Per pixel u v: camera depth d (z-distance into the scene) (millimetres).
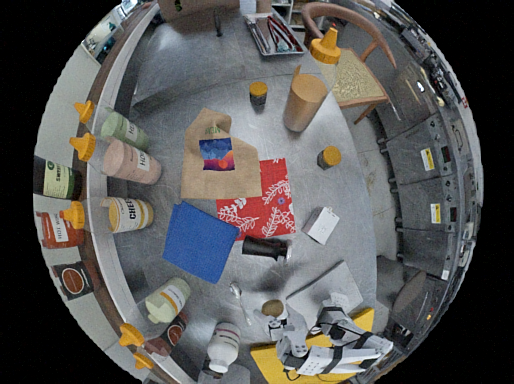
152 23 423
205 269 335
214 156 356
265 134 386
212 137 331
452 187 456
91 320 278
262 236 357
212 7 434
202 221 348
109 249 235
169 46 379
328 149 330
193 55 366
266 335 322
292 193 369
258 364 286
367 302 329
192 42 377
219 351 215
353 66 837
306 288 330
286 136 385
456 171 396
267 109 395
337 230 359
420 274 594
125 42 276
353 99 797
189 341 314
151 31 445
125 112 378
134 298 257
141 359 98
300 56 422
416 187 863
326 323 218
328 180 373
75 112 558
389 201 1259
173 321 270
